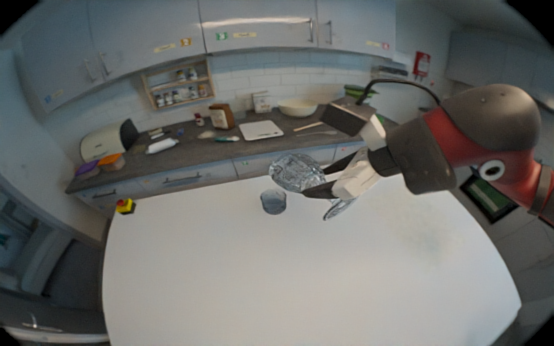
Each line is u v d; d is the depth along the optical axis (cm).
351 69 96.8
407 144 14.5
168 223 59.9
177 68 75.6
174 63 73.1
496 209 72.5
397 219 55.1
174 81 83.1
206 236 55.5
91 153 76.0
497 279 21.9
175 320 30.5
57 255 81.2
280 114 103.5
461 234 44.0
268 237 54.6
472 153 9.6
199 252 50.6
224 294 39.3
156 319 29.6
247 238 54.6
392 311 29.4
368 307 32.3
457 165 11.9
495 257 29.9
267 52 80.0
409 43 72.9
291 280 42.5
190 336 26.5
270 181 75.1
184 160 69.5
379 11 36.2
